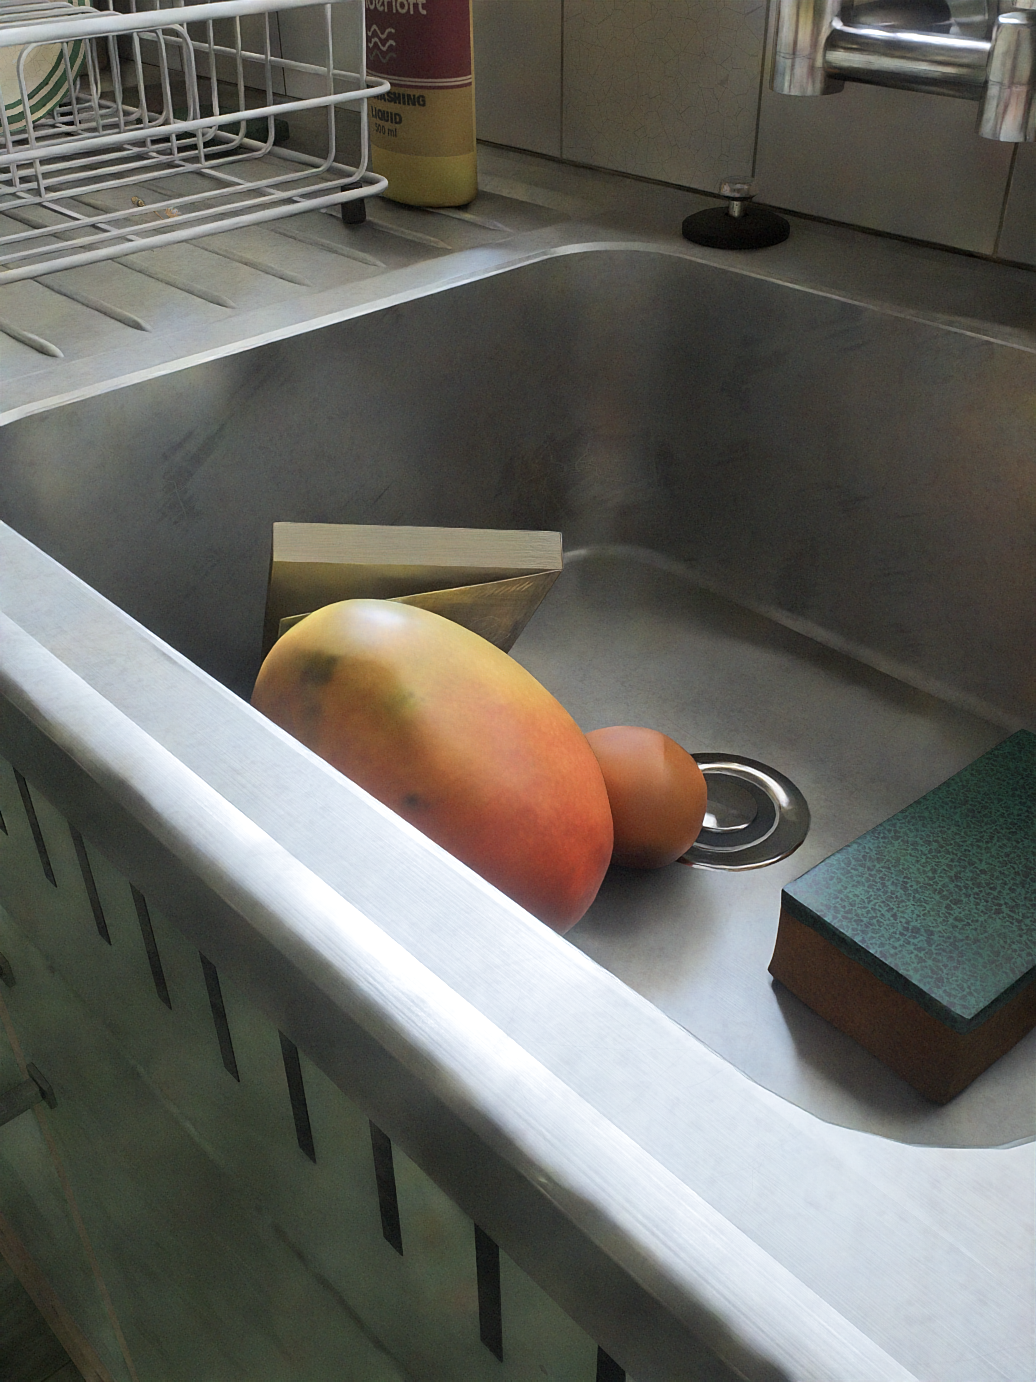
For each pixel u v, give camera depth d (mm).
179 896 302
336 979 257
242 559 597
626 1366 223
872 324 592
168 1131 496
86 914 456
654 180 765
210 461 566
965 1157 223
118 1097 539
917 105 629
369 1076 258
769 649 667
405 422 634
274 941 269
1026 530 572
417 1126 250
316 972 260
